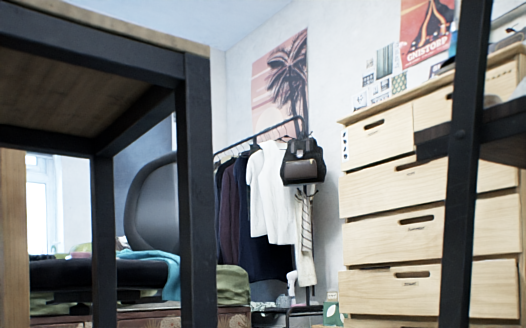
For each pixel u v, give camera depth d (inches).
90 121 30.33
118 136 29.56
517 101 18.65
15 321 38.66
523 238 68.33
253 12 140.13
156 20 143.13
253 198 122.31
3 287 38.45
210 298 22.06
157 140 164.36
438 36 99.62
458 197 19.68
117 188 165.80
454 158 19.82
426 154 21.54
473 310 71.38
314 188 127.83
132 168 165.31
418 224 80.21
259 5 136.93
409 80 105.17
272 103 141.27
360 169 94.54
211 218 22.26
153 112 25.68
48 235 160.06
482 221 71.89
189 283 21.82
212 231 22.26
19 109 28.36
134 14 140.10
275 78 140.41
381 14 111.18
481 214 72.01
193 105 22.01
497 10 91.09
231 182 133.09
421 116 79.94
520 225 68.12
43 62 22.81
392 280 82.40
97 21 19.88
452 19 97.08
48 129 31.70
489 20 19.30
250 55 150.15
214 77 158.38
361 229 89.62
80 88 25.58
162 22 144.18
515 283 66.85
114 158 166.18
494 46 73.14
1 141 30.49
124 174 165.61
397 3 107.87
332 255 122.66
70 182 157.75
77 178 159.07
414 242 80.79
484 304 70.12
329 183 123.52
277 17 139.94
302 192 115.72
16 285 38.80
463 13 19.65
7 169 38.82
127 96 26.63
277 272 130.51
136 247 65.20
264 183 120.91
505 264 67.82
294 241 119.80
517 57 69.28
